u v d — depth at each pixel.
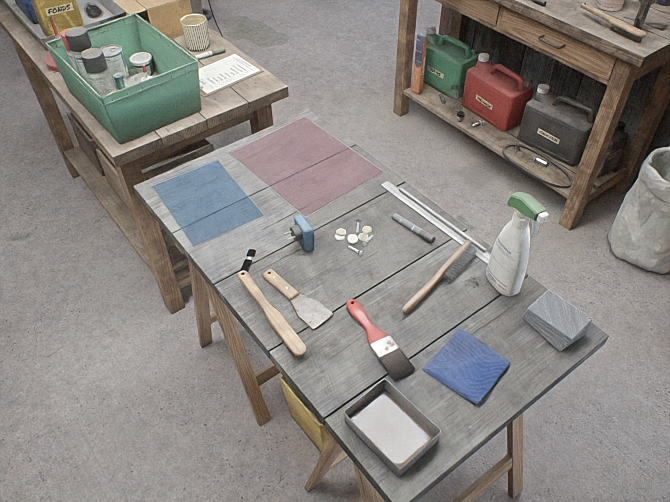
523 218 1.221
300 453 1.925
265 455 1.922
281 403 2.048
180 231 1.521
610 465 1.882
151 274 2.459
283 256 1.456
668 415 1.996
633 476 1.857
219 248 1.478
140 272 2.468
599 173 2.564
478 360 1.222
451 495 1.826
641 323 2.254
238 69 2.004
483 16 2.435
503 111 2.751
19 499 1.838
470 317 1.322
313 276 1.411
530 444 1.933
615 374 2.105
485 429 1.140
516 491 1.802
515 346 1.268
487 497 1.820
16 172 2.928
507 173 2.866
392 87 3.401
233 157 1.725
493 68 2.778
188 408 2.040
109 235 2.619
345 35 3.829
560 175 2.601
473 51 2.931
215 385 2.099
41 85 2.537
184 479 1.873
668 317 2.271
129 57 1.996
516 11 2.247
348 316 1.329
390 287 1.384
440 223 1.522
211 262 1.446
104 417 2.022
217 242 1.492
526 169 2.640
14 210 2.739
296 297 1.357
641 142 2.542
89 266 2.495
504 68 2.732
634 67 2.039
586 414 2.002
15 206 2.758
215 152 1.743
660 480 1.847
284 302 1.359
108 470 1.896
